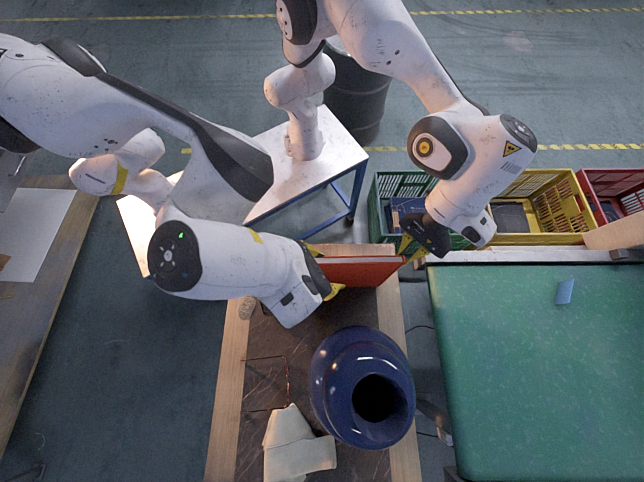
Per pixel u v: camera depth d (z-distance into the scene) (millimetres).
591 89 2264
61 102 303
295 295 335
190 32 2651
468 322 844
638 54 2429
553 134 2080
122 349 1515
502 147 352
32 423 1382
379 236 1439
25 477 1230
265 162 313
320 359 652
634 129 2088
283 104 839
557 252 912
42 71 310
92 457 1322
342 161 1137
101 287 1657
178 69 2438
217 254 242
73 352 1512
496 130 353
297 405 762
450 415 771
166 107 304
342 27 445
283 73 795
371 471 701
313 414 753
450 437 1008
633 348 808
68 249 1546
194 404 1405
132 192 781
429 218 495
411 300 1599
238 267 261
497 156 359
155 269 244
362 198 1879
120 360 1493
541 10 2710
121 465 1308
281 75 793
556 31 2575
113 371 1471
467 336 828
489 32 2584
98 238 1787
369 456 714
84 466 1309
